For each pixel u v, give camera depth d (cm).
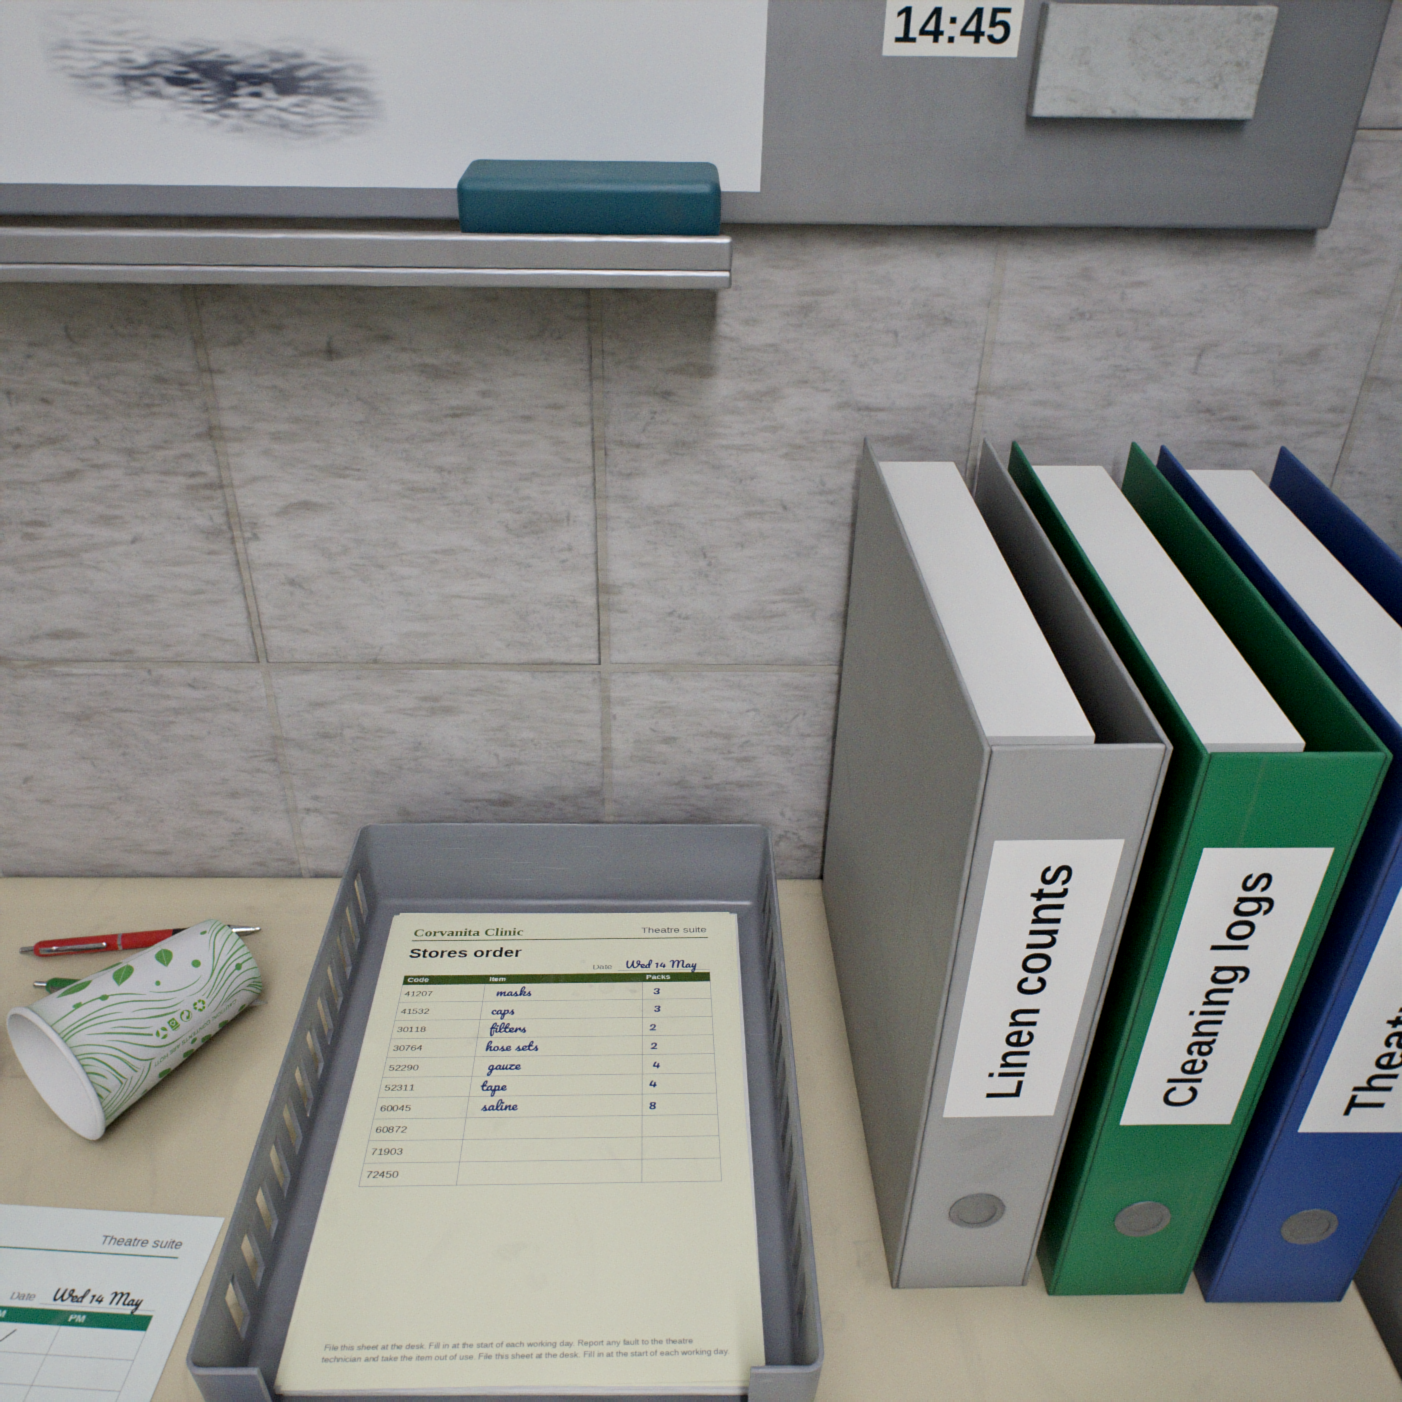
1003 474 63.0
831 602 74.0
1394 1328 62.4
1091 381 66.9
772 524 71.2
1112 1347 58.3
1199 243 63.0
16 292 63.7
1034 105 57.0
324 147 58.6
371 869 80.1
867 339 65.5
